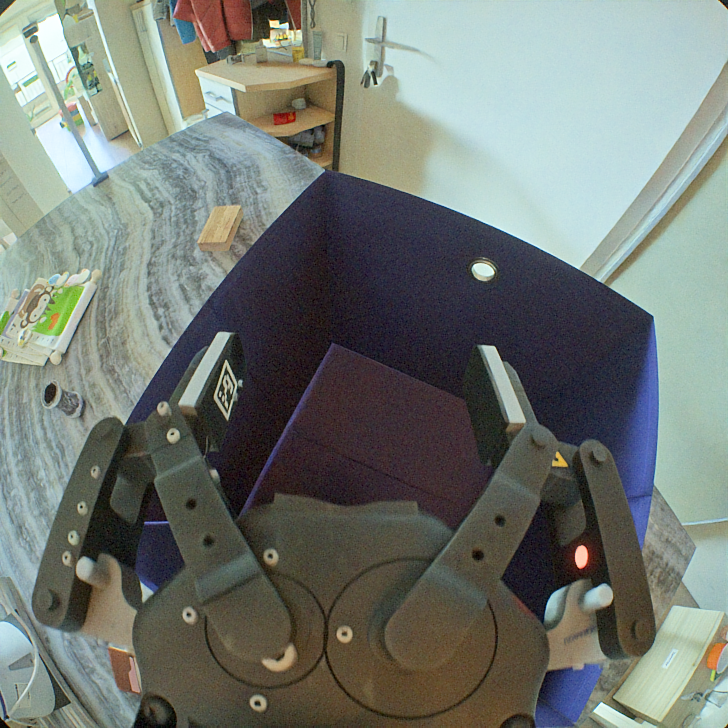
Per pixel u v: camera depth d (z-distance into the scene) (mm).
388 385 510
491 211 944
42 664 216
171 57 1153
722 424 585
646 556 406
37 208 969
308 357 438
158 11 811
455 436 483
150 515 196
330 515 63
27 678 169
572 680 116
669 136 385
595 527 60
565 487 77
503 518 58
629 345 239
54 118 2974
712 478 670
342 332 487
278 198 681
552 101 546
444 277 303
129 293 557
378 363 525
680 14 170
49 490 386
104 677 265
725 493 631
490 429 94
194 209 661
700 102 276
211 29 804
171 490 57
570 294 246
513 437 85
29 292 524
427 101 810
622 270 677
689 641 677
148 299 554
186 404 82
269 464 447
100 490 58
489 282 281
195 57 1254
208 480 60
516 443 78
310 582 52
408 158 1048
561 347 305
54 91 401
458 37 571
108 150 2178
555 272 236
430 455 469
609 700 759
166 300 555
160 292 561
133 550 66
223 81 914
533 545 258
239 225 640
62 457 415
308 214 257
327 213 293
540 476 70
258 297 243
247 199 677
